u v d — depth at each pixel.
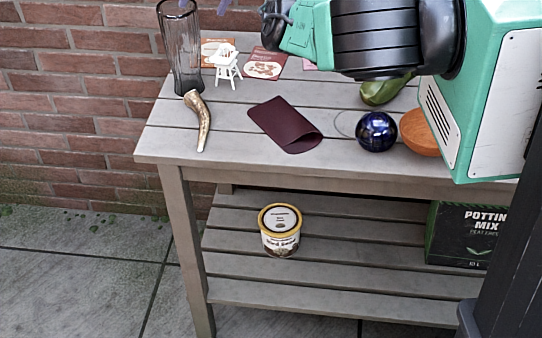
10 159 2.029
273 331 1.791
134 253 2.012
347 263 1.692
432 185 1.209
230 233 1.772
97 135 1.893
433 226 1.557
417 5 0.636
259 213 1.674
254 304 1.604
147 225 2.093
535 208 0.601
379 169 1.176
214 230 1.782
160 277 1.944
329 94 1.341
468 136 0.646
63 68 1.723
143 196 2.058
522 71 0.590
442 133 0.715
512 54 0.575
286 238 1.634
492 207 1.468
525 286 0.664
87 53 1.677
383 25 0.621
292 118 1.275
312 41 0.733
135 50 1.644
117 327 1.824
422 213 1.790
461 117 0.655
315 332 1.783
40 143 1.954
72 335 1.812
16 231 2.102
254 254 1.727
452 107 0.678
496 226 1.511
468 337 0.783
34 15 1.613
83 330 1.822
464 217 1.506
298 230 1.651
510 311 0.702
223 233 1.773
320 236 1.758
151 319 1.838
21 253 2.036
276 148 1.230
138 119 1.820
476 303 0.785
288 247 1.667
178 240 1.443
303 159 1.204
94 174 2.018
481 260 1.608
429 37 0.628
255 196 1.867
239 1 1.492
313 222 1.786
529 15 0.554
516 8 0.563
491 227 1.516
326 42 0.681
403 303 1.584
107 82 1.734
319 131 1.224
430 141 1.211
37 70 1.745
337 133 1.252
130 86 1.731
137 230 2.080
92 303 1.886
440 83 0.708
